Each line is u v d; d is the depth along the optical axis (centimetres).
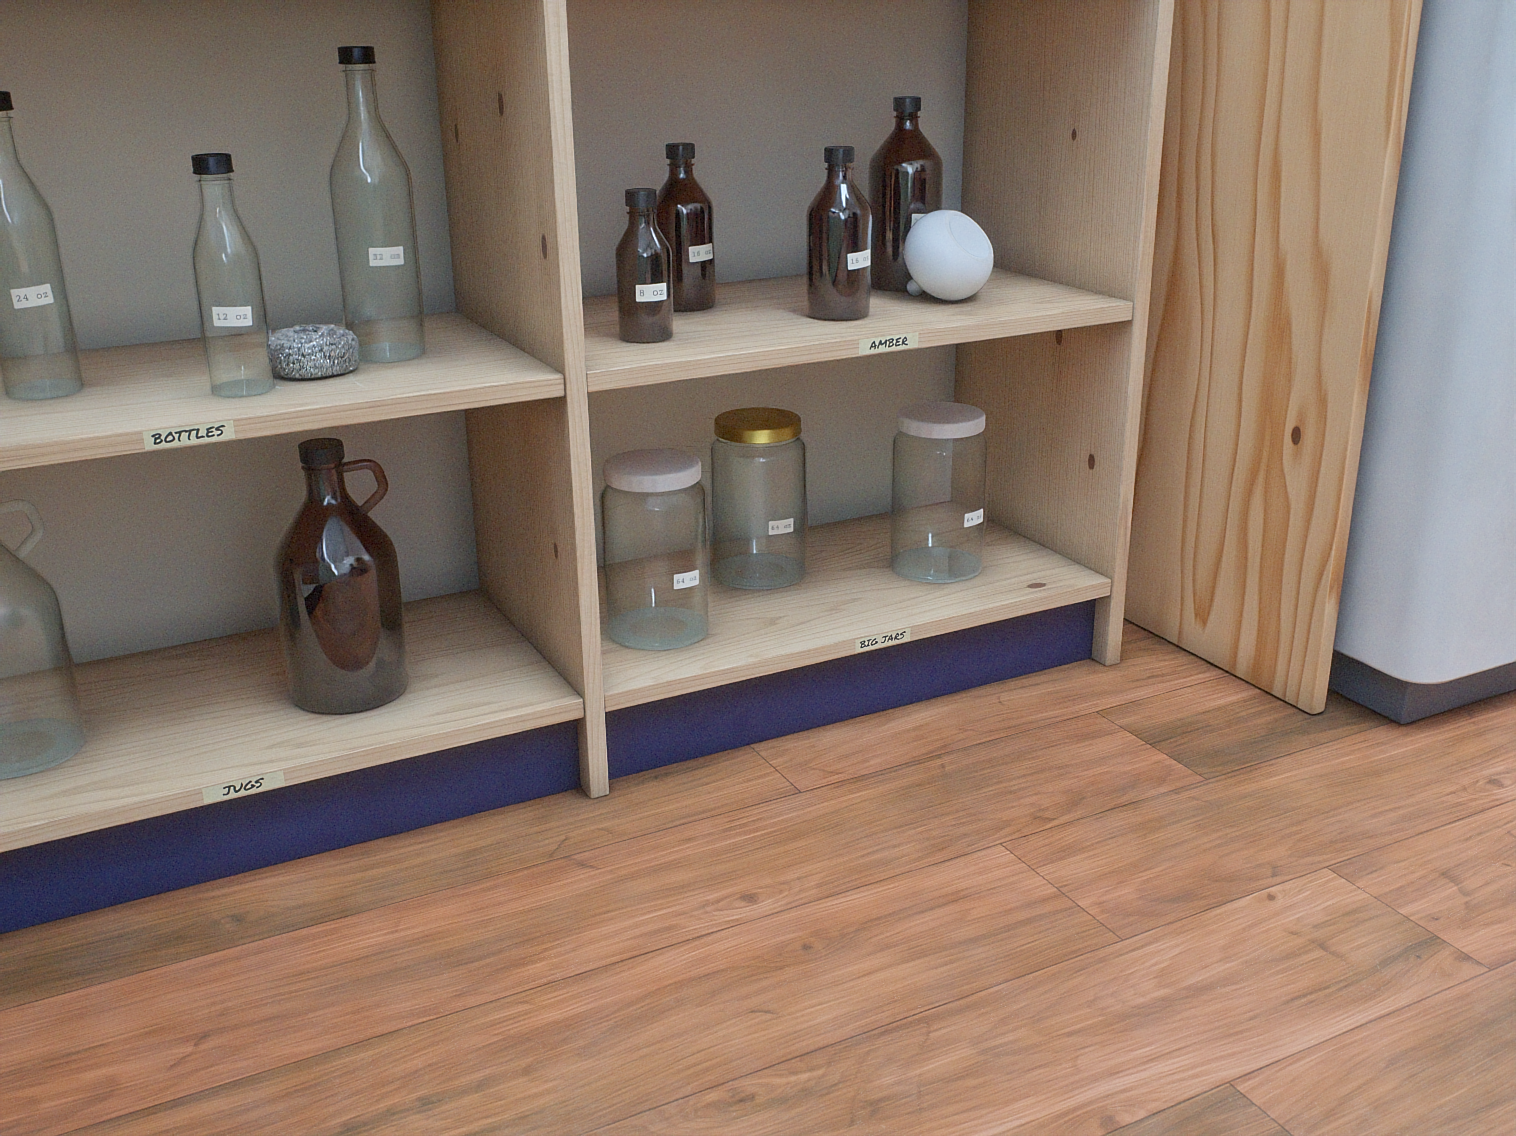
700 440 196.7
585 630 156.0
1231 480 184.3
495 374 146.5
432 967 135.3
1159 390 192.9
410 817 156.9
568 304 143.8
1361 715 179.8
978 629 185.2
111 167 154.5
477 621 178.8
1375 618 173.5
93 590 167.1
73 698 152.4
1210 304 182.2
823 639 172.8
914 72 194.1
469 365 150.2
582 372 146.7
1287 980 132.2
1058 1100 118.3
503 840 155.4
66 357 144.0
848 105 191.2
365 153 165.7
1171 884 146.5
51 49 148.7
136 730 153.2
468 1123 116.6
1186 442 190.2
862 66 190.4
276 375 142.1
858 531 206.9
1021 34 186.1
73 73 150.3
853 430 207.3
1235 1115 116.6
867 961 135.5
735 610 181.1
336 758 148.0
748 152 186.9
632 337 158.4
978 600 183.2
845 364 203.3
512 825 158.2
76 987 133.2
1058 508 196.5
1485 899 143.6
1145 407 195.9
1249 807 160.0
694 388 193.8
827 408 204.2
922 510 214.9
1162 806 160.4
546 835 156.3
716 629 175.8
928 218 174.2
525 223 148.6
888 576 191.0
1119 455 183.8
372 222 153.7
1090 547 192.0
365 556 152.0
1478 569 167.3
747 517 203.8
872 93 192.2
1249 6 168.7
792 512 207.0
